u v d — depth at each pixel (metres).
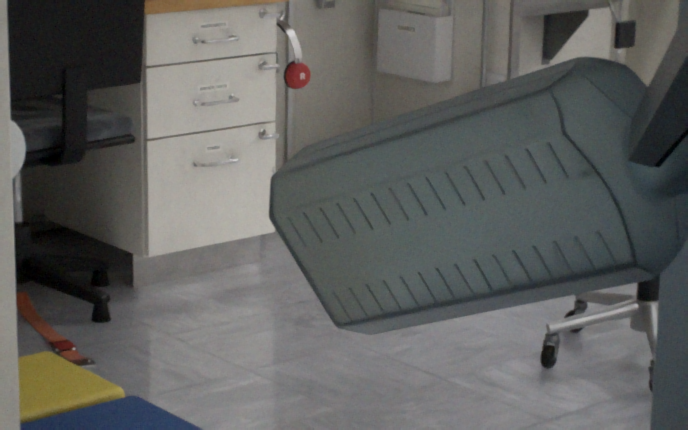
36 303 4.158
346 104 5.450
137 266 4.290
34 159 3.865
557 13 5.940
